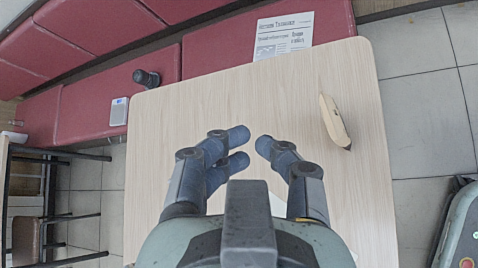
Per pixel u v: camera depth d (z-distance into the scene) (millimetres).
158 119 771
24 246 1555
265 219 75
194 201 125
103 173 1995
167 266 88
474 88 1003
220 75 692
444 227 855
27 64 1369
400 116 1130
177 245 93
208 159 168
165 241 96
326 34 860
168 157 728
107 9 997
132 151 800
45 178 2230
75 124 1459
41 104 1714
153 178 742
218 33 1075
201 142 177
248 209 78
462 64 1037
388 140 1138
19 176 2036
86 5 968
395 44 1184
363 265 467
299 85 585
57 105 1601
